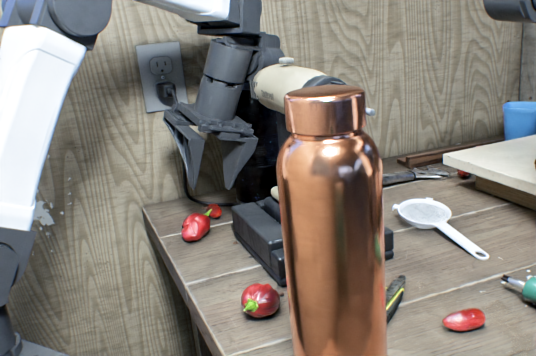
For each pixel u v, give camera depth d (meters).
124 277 0.971
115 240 0.946
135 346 1.016
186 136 0.725
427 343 0.510
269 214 0.734
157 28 0.875
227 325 0.567
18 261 0.512
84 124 0.875
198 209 0.900
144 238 0.964
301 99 0.361
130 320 0.998
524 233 0.716
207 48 0.912
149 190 0.943
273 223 0.691
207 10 0.668
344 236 0.376
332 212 0.370
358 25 1.000
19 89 0.501
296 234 0.388
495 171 0.777
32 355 0.526
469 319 0.514
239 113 0.840
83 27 0.519
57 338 0.957
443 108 1.120
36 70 0.509
